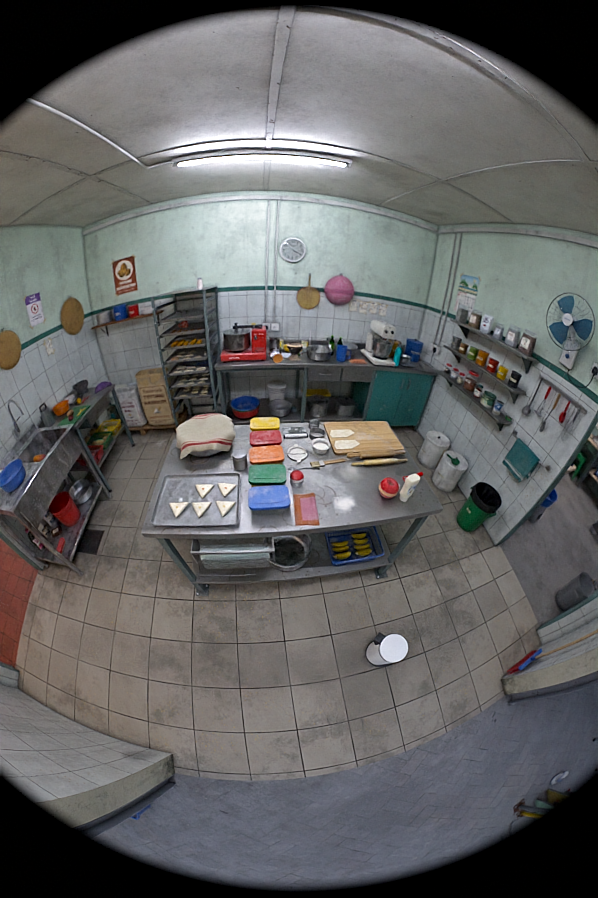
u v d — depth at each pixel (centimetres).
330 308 252.4
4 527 87.1
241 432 143.9
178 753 54.2
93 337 213.0
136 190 100.6
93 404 175.4
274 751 66.0
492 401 168.9
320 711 88.1
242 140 65.4
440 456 242.8
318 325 264.4
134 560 153.4
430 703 83.7
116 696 72.4
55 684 57.4
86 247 147.1
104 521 174.8
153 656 102.4
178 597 138.4
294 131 59.2
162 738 59.8
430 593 147.1
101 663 86.4
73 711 48.8
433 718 74.6
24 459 115.6
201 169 96.4
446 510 208.8
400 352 240.7
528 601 124.5
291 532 96.1
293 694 96.8
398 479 120.0
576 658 37.4
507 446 166.3
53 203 56.0
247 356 228.1
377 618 135.8
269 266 214.2
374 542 156.5
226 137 60.3
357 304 251.5
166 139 48.0
